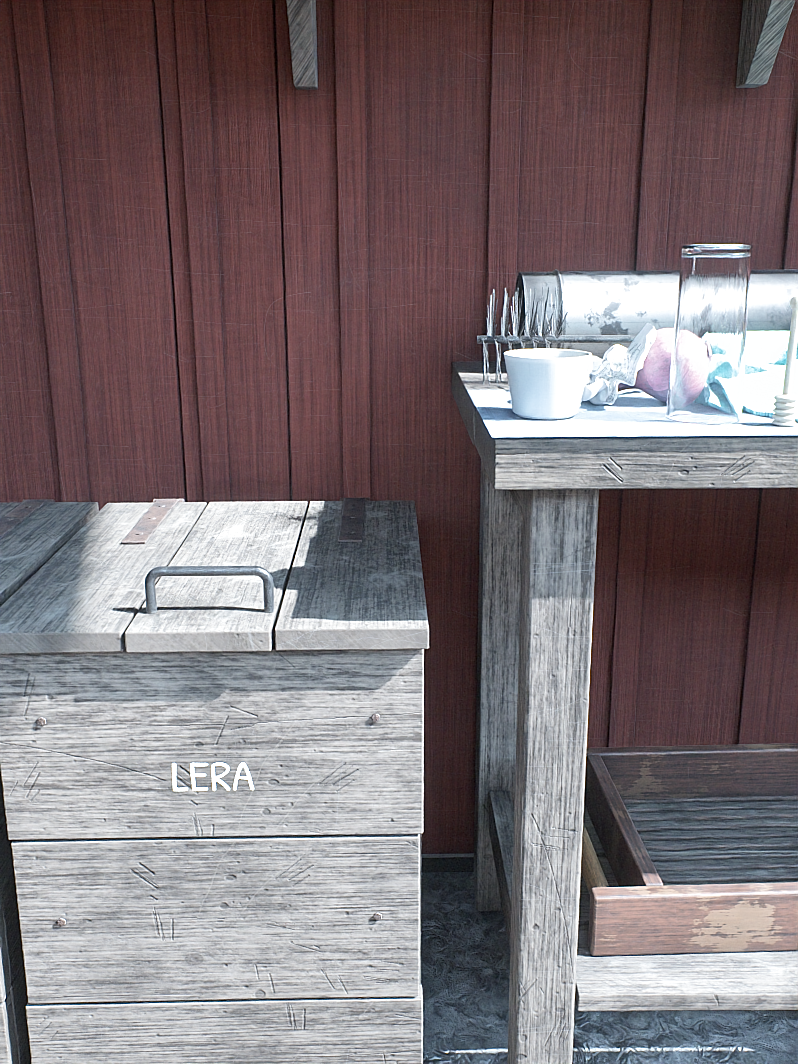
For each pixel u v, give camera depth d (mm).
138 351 1436
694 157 1380
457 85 1351
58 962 1048
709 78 1354
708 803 1423
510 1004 1123
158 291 1415
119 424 1464
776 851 1315
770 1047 1302
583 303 1265
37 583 1070
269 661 965
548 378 930
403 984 1062
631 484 893
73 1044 1075
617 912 1108
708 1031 1327
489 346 1434
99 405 1456
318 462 1483
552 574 945
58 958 1047
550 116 1363
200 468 1482
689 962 1116
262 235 1397
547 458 885
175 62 1338
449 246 1405
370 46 1337
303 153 1370
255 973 1056
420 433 1474
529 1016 1075
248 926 1041
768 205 1398
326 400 1459
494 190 1379
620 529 1510
